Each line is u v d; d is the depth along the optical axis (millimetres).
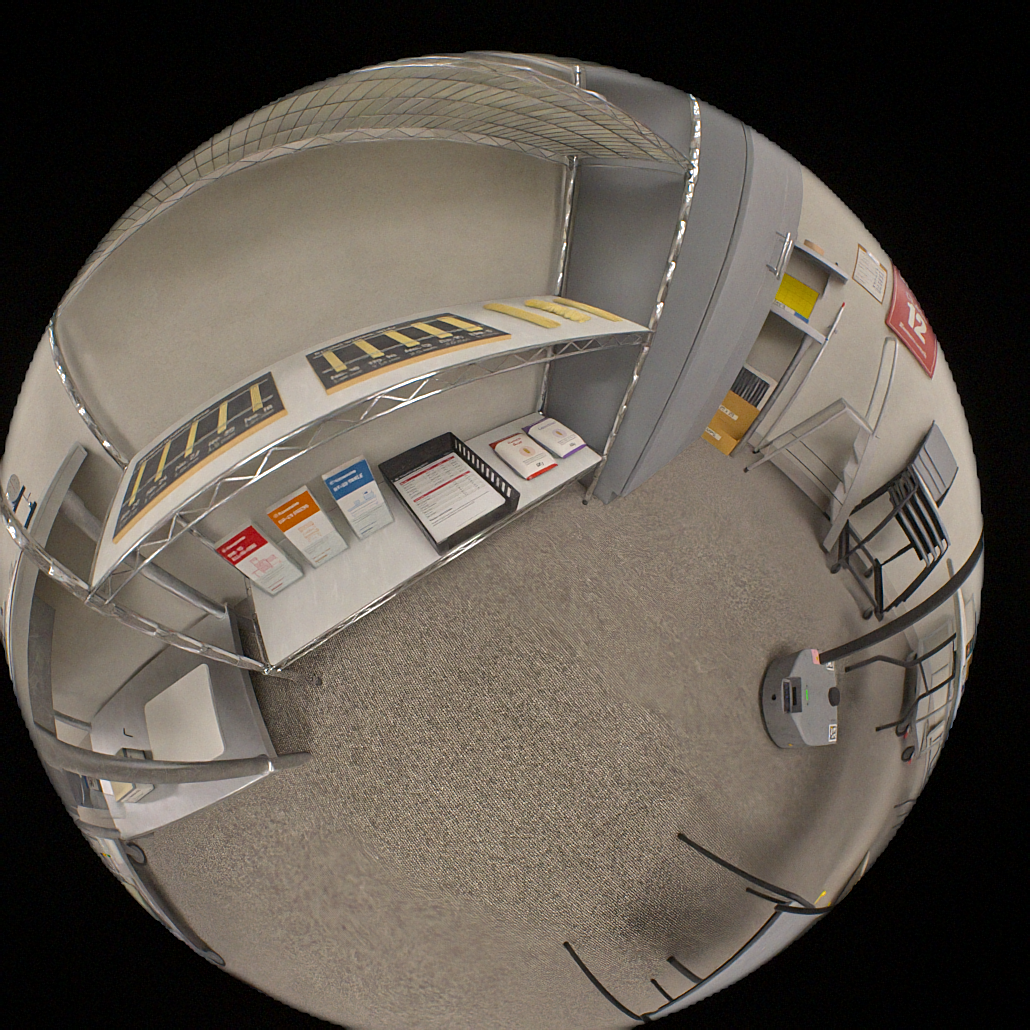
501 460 848
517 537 998
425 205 324
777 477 1280
